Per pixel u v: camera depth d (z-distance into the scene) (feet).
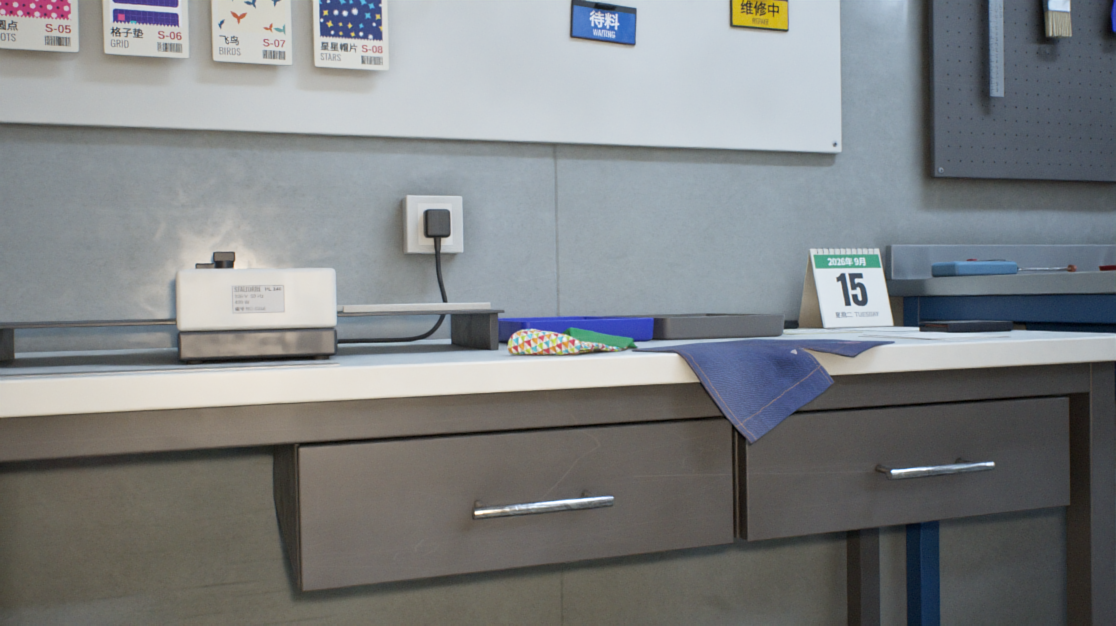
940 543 5.833
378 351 3.675
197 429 2.793
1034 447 3.797
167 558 4.422
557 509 3.014
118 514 4.353
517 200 4.941
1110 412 3.923
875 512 3.559
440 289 4.581
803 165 5.488
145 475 4.387
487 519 3.079
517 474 3.109
